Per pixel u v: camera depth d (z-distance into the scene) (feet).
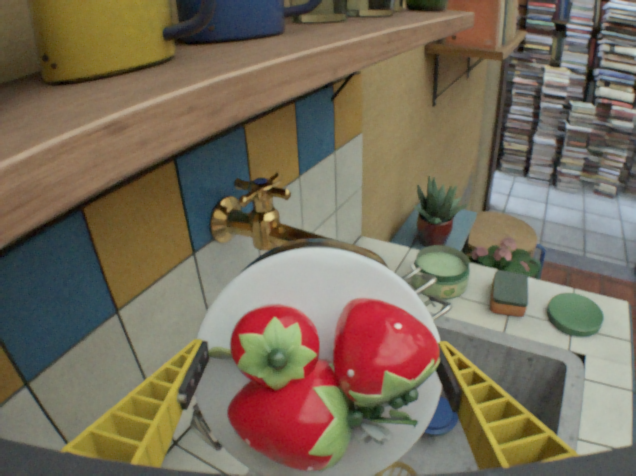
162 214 1.423
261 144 1.831
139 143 0.505
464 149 6.254
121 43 0.662
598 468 0.202
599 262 7.695
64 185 0.425
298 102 2.008
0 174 0.354
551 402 2.035
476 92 6.277
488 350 2.219
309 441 0.422
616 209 9.482
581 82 9.838
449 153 5.351
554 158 11.085
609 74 8.915
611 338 2.122
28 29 0.874
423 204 3.624
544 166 10.435
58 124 0.448
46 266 1.059
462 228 3.965
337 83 2.311
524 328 2.258
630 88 8.855
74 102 0.541
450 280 2.443
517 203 9.837
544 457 0.337
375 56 1.062
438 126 4.567
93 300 1.228
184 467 1.619
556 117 9.826
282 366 0.424
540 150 10.258
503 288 2.403
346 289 0.548
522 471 0.209
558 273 7.484
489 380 0.429
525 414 0.366
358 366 0.429
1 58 0.835
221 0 0.908
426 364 0.439
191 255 1.609
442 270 2.549
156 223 1.407
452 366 0.460
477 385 0.420
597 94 9.478
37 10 0.609
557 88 9.473
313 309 0.544
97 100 0.535
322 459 0.429
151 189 1.355
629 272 7.355
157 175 1.364
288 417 0.431
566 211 9.455
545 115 9.913
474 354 2.272
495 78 6.806
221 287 1.805
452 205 3.684
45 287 1.066
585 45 9.342
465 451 2.198
